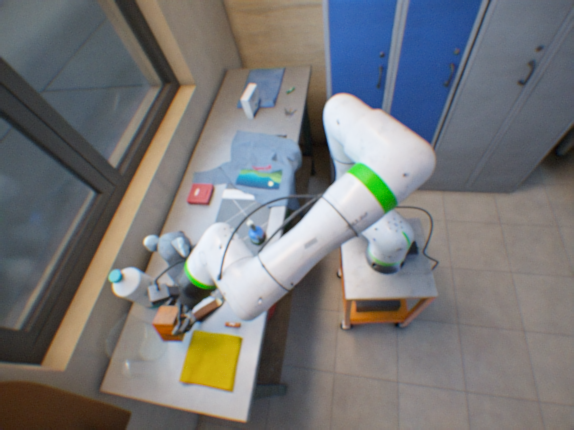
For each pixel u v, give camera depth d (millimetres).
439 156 1712
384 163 559
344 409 1463
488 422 1351
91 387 856
